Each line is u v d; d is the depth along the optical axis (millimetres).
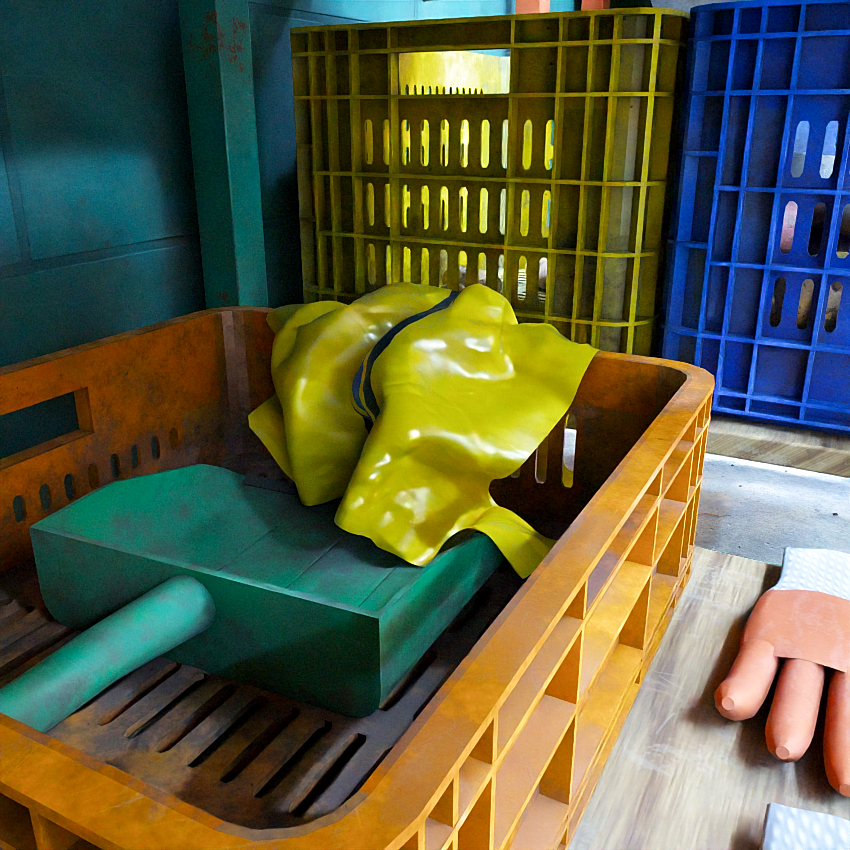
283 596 395
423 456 521
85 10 625
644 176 658
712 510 1130
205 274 735
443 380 543
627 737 411
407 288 627
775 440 644
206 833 184
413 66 960
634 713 427
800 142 1031
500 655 245
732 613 513
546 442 612
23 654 450
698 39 609
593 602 309
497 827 258
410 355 538
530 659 247
